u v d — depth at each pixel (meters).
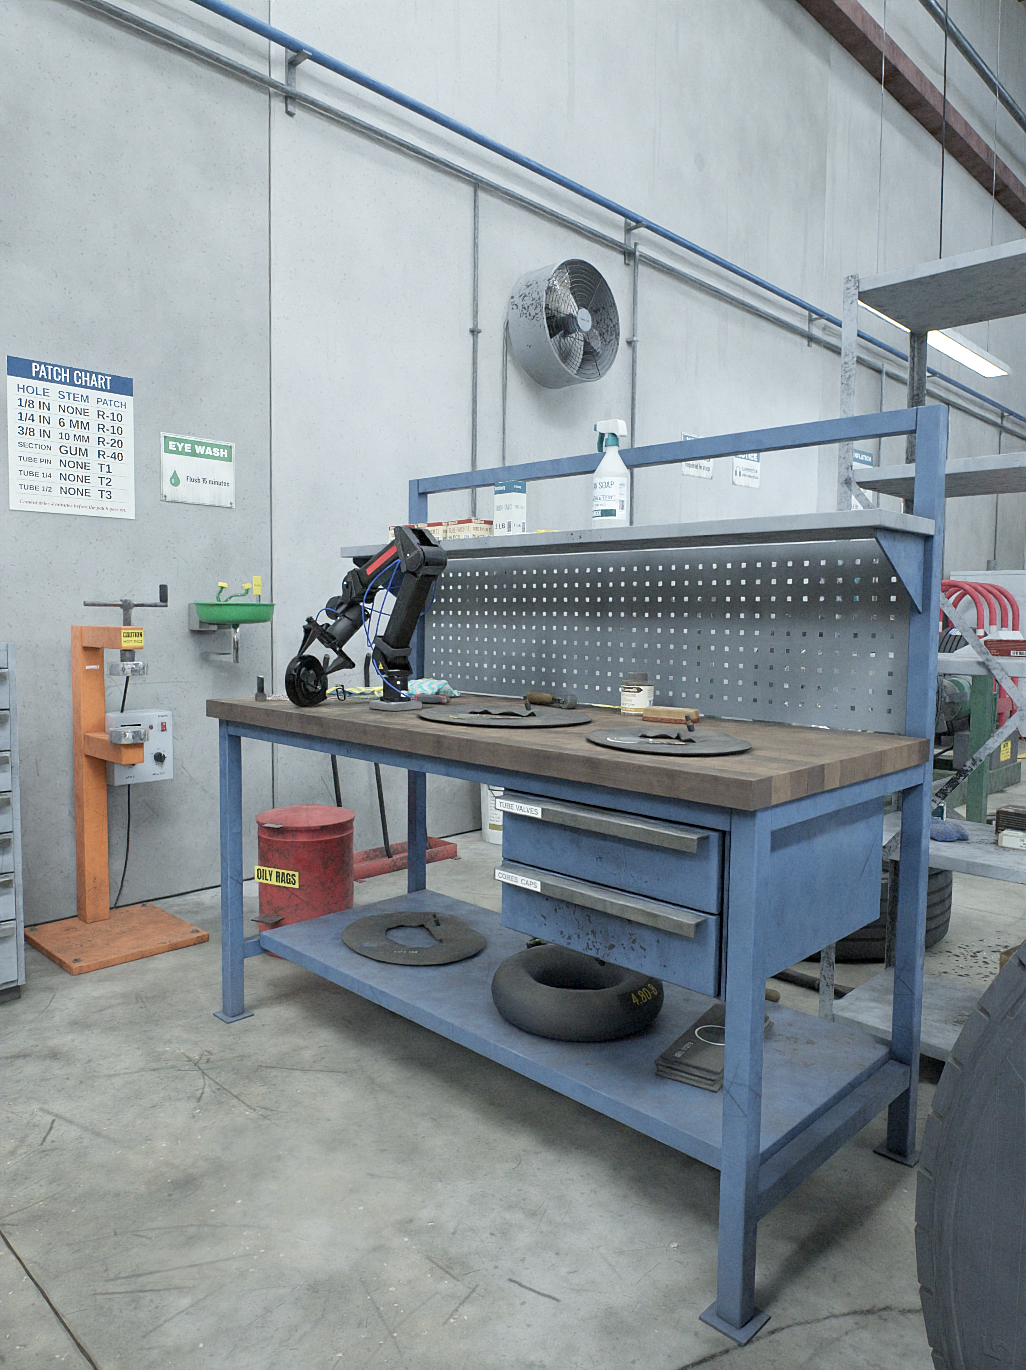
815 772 1.457
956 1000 2.389
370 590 2.284
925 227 8.249
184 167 3.413
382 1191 1.753
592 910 1.583
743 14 5.990
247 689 3.724
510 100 4.563
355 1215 1.681
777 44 6.306
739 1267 1.403
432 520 4.362
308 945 2.436
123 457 3.315
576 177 4.937
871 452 7.701
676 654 2.241
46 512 3.143
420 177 4.195
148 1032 2.404
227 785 2.440
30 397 3.082
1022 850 2.159
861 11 6.754
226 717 2.365
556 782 1.626
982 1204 0.822
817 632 1.986
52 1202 1.703
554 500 4.957
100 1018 2.482
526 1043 1.892
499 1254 1.582
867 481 2.195
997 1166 0.812
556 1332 1.409
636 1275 1.534
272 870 2.917
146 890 3.470
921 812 1.817
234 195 3.560
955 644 7.807
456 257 4.374
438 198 4.276
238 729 2.389
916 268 2.091
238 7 3.525
